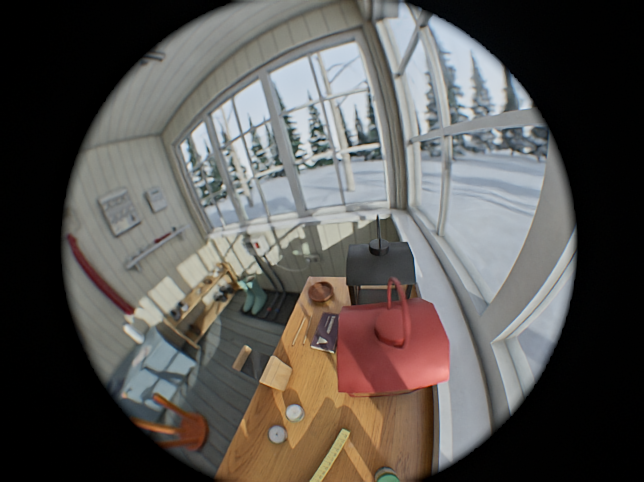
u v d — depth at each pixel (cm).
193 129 91.8
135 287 79.9
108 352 39.1
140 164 80.1
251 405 21.9
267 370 22.3
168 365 69.8
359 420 17.2
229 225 139.7
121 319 60.5
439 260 41.5
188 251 141.0
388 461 8.9
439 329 13.5
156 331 80.6
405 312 10.5
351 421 17.4
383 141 69.9
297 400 22.8
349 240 108.1
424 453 8.0
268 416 19.7
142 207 89.4
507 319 11.7
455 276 30.9
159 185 104.2
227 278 183.1
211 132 88.7
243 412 61.3
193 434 37.5
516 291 10.9
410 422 14.0
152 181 96.0
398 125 58.8
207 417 53.5
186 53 29.2
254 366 24.9
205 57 39.8
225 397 70.1
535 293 7.5
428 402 15.9
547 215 5.9
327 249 118.0
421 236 55.6
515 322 10.3
